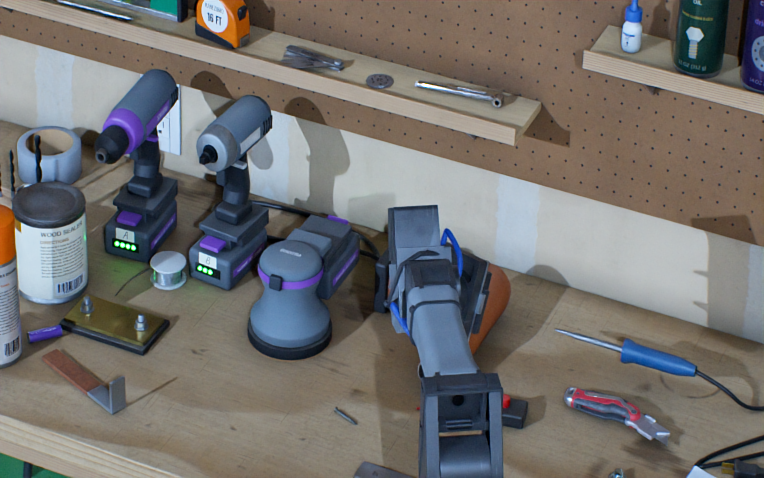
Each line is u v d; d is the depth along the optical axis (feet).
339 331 10.707
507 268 11.193
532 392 10.360
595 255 10.937
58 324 10.692
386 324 10.763
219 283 10.941
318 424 10.126
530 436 10.096
